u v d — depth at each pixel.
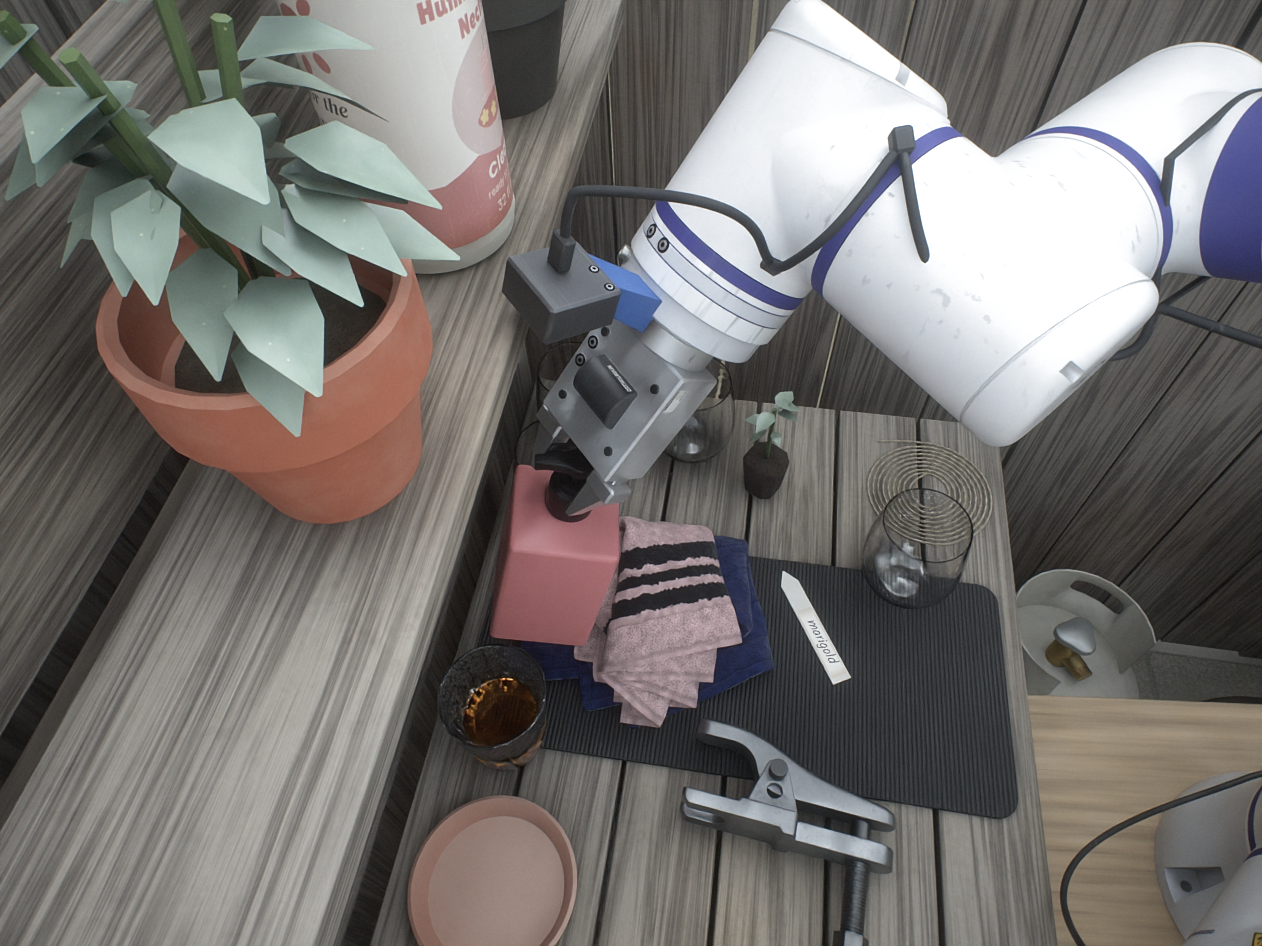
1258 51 0.796
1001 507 0.890
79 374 0.341
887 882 0.690
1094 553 1.471
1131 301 0.369
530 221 0.490
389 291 0.361
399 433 0.350
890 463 0.923
